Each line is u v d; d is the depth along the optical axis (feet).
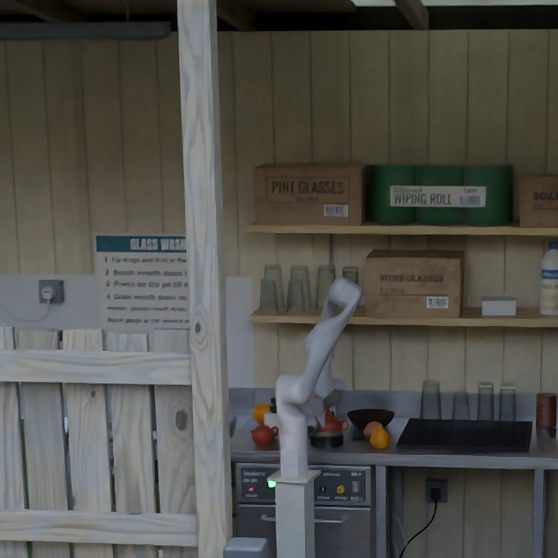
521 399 19.563
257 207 18.473
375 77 18.781
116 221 19.617
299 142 19.091
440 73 18.680
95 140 19.377
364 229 18.383
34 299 20.000
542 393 19.245
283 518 17.224
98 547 12.353
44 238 19.784
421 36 18.592
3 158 19.572
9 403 12.121
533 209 18.148
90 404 12.046
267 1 18.376
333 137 19.028
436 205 18.346
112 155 19.402
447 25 19.091
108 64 19.111
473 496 20.025
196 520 12.082
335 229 18.423
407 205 18.397
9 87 19.327
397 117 18.875
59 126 19.383
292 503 17.148
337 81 18.845
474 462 17.861
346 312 17.381
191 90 11.181
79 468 12.196
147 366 11.799
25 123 19.423
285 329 19.732
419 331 19.539
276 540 18.410
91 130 19.350
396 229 18.339
